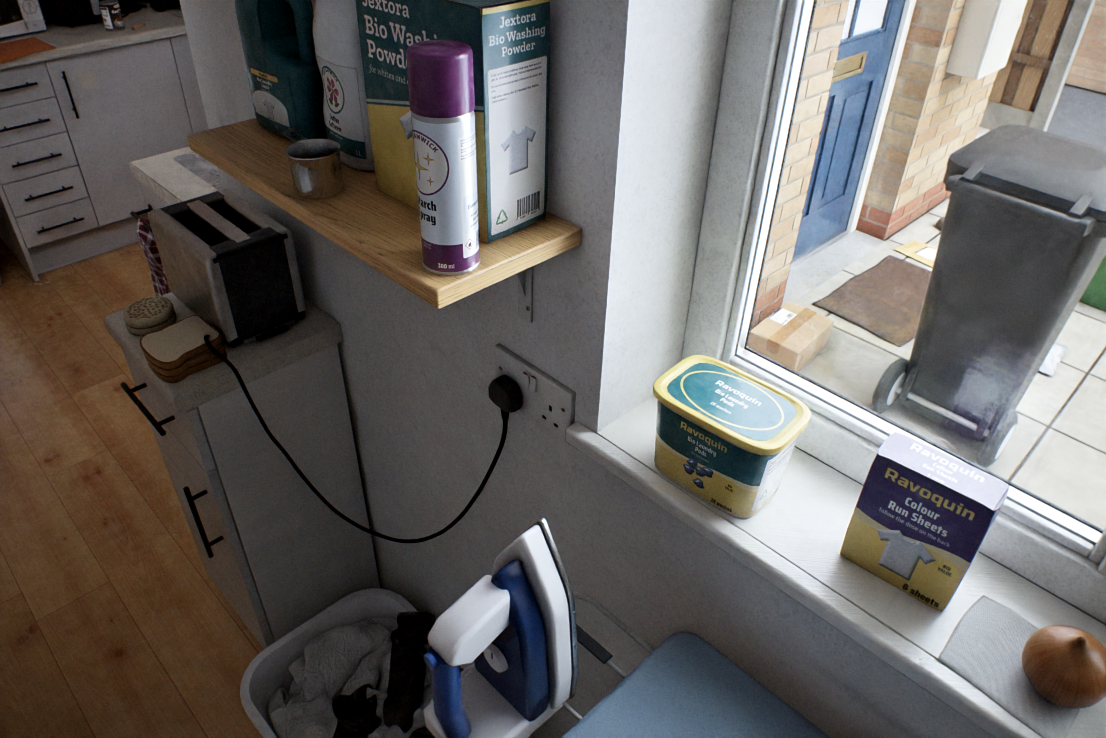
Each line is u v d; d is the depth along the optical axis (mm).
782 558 829
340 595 1777
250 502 1464
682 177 867
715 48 804
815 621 836
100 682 1809
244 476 1426
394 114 823
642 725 835
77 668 1836
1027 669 693
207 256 1247
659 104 780
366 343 1382
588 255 861
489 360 1103
